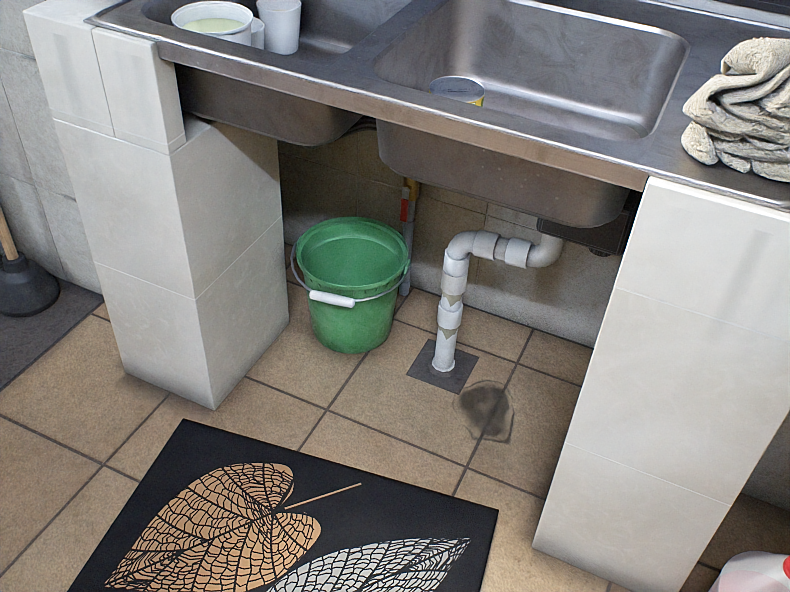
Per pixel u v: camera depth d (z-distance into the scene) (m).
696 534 1.089
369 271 1.672
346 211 1.724
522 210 0.979
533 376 1.582
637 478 1.072
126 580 1.206
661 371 0.938
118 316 1.414
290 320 1.671
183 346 1.379
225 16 1.137
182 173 1.131
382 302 1.519
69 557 1.234
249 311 1.472
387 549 1.268
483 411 1.504
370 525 1.300
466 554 1.268
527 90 1.221
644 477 1.065
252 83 0.959
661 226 0.819
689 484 1.035
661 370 0.937
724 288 0.831
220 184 1.235
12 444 1.392
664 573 1.174
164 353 1.423
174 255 1.226
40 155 1.489
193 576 1.216
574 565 1.264
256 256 1.427
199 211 1.205
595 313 1.592
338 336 1.565
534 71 1.203
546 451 1.440
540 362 1.613
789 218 0.756
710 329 0.871
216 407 1.474
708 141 0.801
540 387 1.560
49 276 1.674
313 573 1.230
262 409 1.482
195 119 1.170
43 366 1.537
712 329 0.869
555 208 0.944
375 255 1.640
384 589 1.216
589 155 0.820
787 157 0.779
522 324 1.699
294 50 1.314
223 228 1.287
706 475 1.011
